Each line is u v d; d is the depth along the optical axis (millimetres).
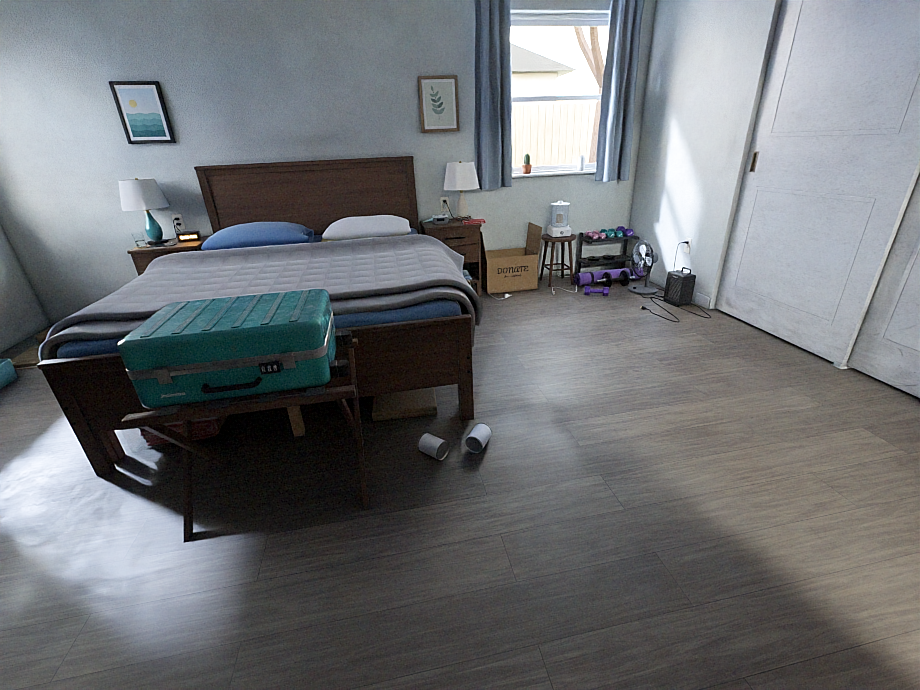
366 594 1264
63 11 2727
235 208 3329
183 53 2926
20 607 1271
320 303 1424
